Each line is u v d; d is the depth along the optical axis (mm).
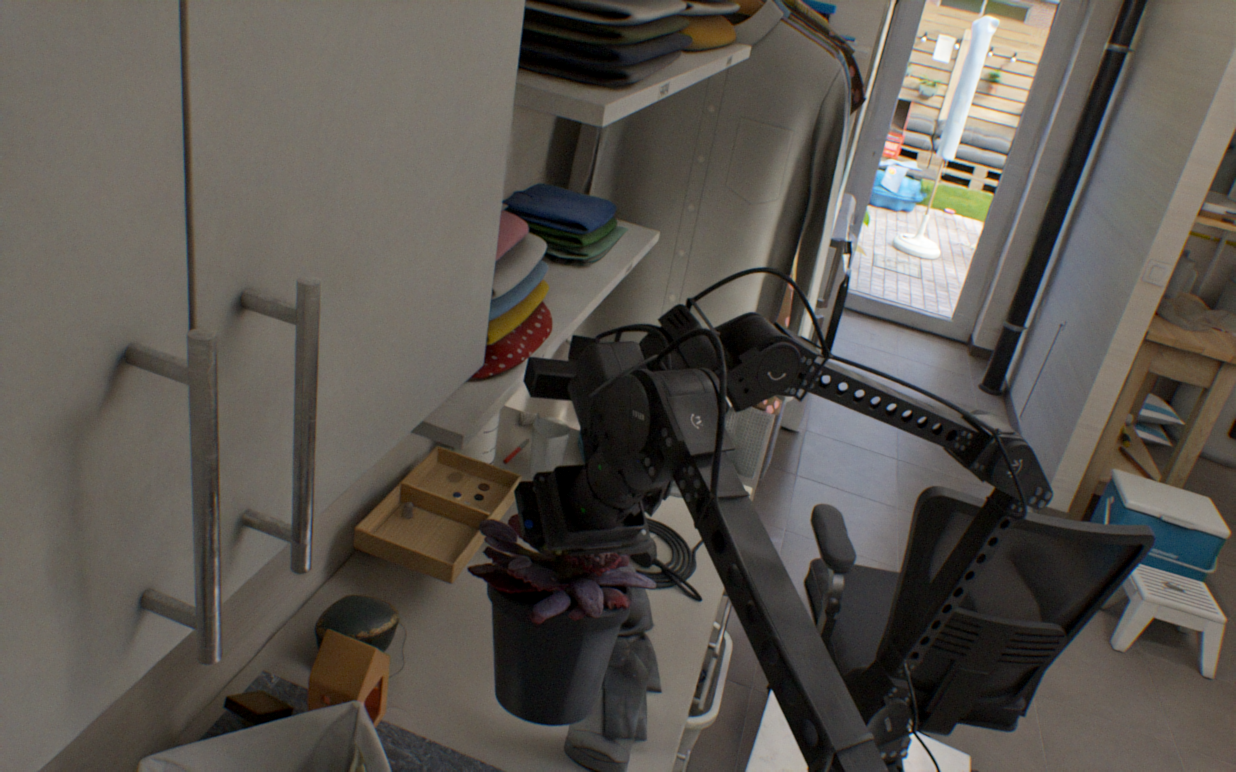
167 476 449
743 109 1768
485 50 682
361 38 515
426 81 604
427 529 1450
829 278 3303
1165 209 3461
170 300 418
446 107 643
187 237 423
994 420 1128
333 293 559
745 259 1857
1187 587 3304
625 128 1869
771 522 3575
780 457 4059
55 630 402
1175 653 3330
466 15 636
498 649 882
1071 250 4624
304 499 505
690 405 677
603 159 1896
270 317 500
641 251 1618
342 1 488
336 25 488
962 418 1131
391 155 584
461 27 633
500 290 1038
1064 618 1943
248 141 442
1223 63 3275
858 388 1008
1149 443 4993
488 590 881
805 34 1712
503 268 1087
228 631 1171
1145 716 2986
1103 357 3710
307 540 518
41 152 331
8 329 337
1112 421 3821
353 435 636
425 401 747
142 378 414
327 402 587
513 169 1736
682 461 677
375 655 1108
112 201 369
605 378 757
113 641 442
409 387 708
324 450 600
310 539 520
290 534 518
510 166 1717
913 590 1917
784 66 1720
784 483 3863
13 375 345
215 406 400
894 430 4538
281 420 539
